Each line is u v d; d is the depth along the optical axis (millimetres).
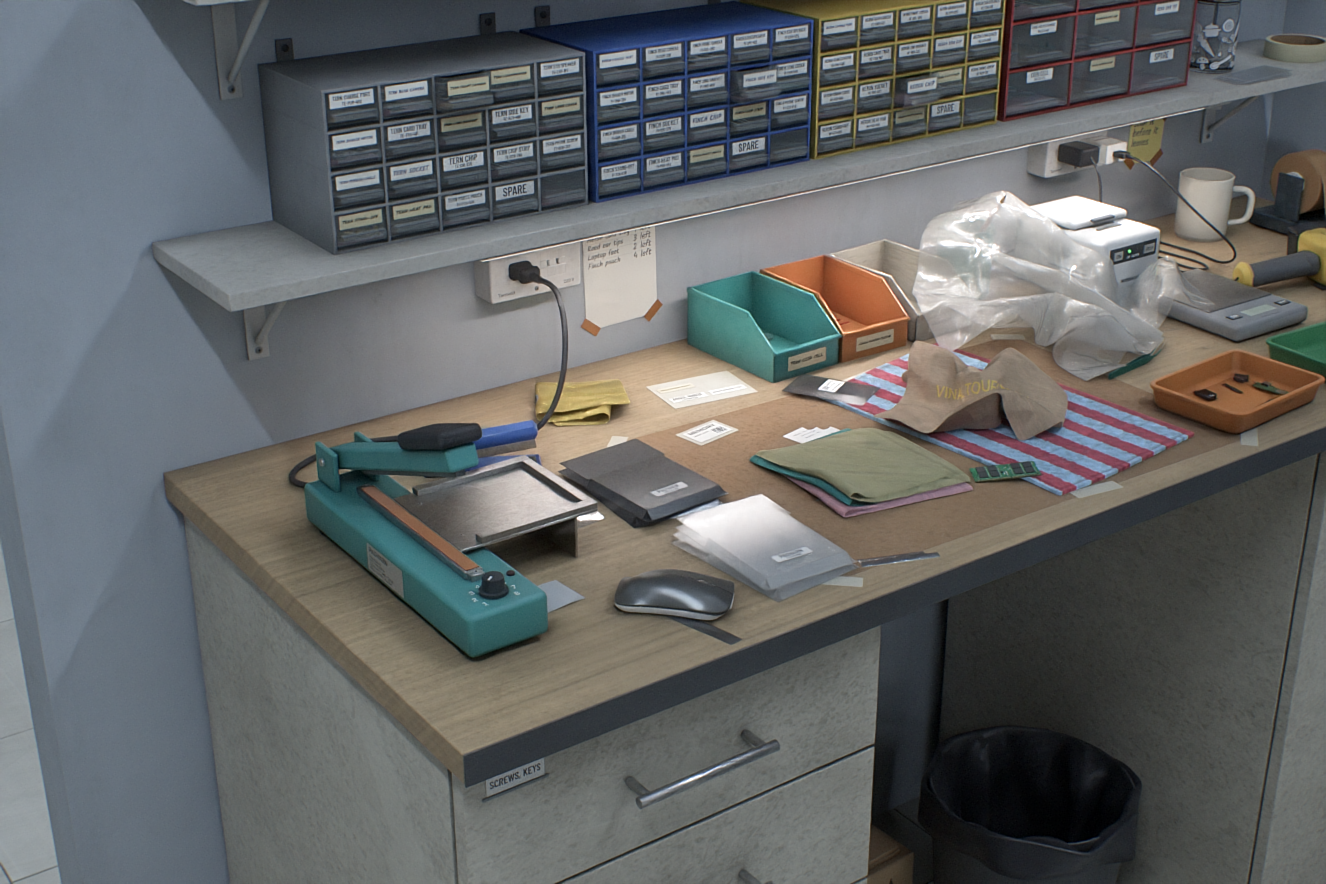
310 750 1704
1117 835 2221
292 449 1906
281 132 1758
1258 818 2270
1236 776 2280
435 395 2028
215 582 1825
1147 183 2657
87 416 1788
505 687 1463
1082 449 1889
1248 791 2269
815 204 2275
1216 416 1936
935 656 2739
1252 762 2252
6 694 3125
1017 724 2611
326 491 1698
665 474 1802
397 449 1575
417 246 1747
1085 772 2385
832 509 1763
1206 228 2561
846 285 2257
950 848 2294
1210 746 2305
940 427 1913
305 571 1650
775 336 2208
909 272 2318
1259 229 2630
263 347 1872
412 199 1752
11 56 1627
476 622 1478
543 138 1818
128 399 1808
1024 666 2567
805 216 2272
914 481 1798
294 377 1912
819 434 1938
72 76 1665
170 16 1701
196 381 1846
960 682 2696
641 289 2153
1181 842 2390
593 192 1884
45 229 1699
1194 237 2571
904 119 2110
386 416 1988
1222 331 2202
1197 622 2272
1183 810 2373
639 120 1882
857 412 1991
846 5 2056
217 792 2034
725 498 1791
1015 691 2596
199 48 1729
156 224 1763
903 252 2317
